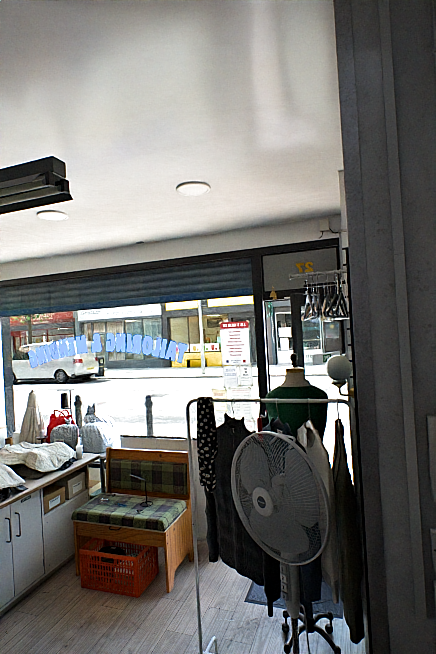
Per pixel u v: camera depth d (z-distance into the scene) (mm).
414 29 933
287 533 1377
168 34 1289
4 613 2762
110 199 2791
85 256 4404
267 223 3660
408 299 943
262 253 3725
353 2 977
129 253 4215
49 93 1560
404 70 941
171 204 2973
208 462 2060
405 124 941
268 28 1288
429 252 927
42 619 2685
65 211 2995
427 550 935
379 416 967
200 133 1939
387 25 939
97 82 1510
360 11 972
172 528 2984
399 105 945
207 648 2189
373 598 973
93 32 1263
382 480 966
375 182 965
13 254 4338
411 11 934
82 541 3218
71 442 3773
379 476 968
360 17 972
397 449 954
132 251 4202
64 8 1165
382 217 960
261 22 1261
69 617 2690
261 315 3728
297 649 1419
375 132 963
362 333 975
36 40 1283
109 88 1550
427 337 930
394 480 957
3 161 2118
